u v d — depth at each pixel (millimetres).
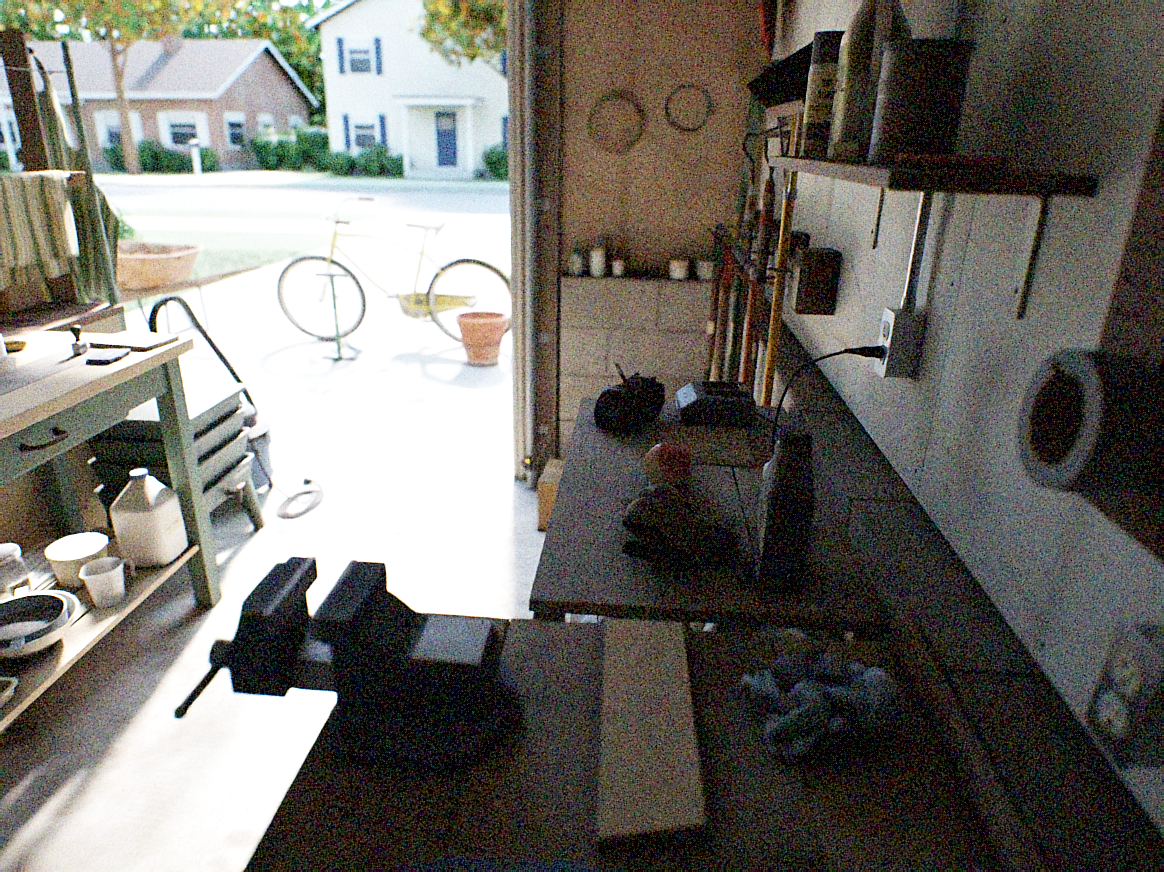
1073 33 764
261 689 720
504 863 590
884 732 704
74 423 1762
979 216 971
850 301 1564
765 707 745
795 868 594
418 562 2714
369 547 2805
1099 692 597
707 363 2864
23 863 1546
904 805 653
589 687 790
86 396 1768
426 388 4591
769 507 928
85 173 2507
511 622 894
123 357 1979
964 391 993
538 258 3030
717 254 2688
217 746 1871
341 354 5136
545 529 2940
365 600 703
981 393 943
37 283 2640
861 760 701
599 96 2827
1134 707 554
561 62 2796
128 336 2130
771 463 956
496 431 3942
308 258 5254
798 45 2244
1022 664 787
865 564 1063
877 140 939
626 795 636
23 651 1743
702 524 991
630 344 3064
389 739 693
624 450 1398
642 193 2942
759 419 1570
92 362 1915
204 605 2421
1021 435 647
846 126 1126
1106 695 586
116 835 1619
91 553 2073
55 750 1839
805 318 1986
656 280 2962
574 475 1290
